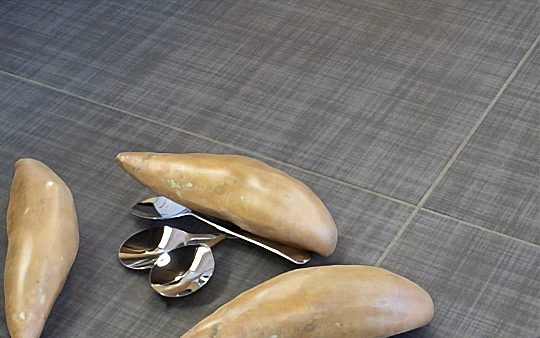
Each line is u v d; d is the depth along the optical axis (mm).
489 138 1189
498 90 1249
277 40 1325
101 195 1132
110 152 1180
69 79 1274
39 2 1391
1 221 1106
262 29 1342
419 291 980
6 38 1335
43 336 998
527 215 1103
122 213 1112
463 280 1040
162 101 1243
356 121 1213
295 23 1350
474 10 1366
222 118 1219
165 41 1326
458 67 1281
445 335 992
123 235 1089
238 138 1194
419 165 1159
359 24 1347
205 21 1356
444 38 1324
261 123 1212
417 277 1044
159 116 1223
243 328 953
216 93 1252
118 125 1213
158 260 1042
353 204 1117
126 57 1304
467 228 1090
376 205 1116
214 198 1059
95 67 1290
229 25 1349
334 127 1206
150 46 1319
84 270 1056
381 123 1210
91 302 1026
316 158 1169
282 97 1245
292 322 955
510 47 1309
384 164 1161
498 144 1182
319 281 962
